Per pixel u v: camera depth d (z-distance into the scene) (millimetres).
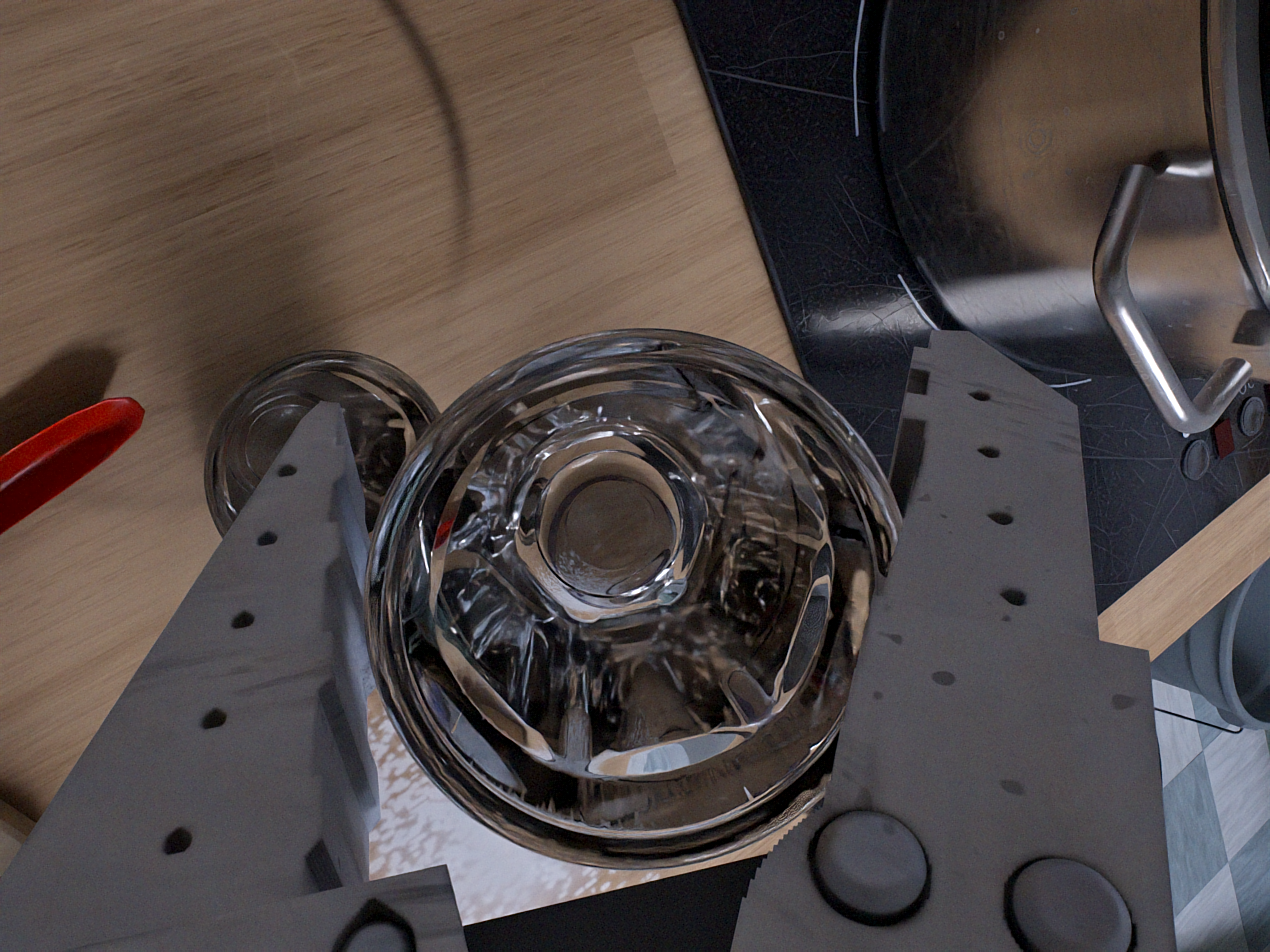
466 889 309
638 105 303
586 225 300
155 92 243
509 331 293
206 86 248
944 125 311
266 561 89
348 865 75
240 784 70
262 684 77
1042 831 55
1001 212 307
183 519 258
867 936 51
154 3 240
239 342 259
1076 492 92
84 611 250
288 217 260
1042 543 86
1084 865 53
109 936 62
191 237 250
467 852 307
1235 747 2153
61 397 242
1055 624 78
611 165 301
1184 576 463
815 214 334
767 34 316
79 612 249
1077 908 51
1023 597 81
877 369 355
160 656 80
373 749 289
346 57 262
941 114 311
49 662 248
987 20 291
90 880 65
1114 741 59
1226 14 228
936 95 311
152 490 254
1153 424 431
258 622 83
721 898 60
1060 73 273
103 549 250
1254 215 242
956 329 370
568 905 60
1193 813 2110
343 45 261
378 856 295
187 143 247
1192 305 280
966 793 57
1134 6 252
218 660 80
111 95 238
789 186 327
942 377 108
